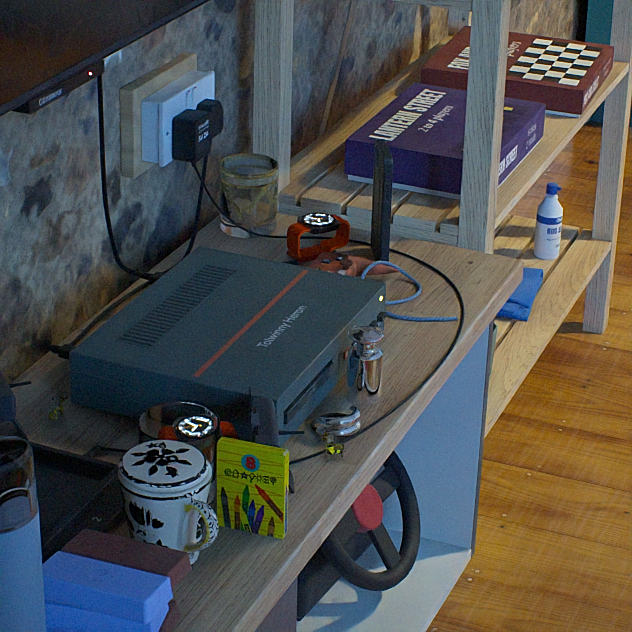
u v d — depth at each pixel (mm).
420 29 3207
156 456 1589
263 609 1593
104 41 1777
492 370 2773
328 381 1916
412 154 2468
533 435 2988
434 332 2086
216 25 2364
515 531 2711
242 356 1863
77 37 1722
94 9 1743
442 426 2421
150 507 1561
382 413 1902
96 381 1861
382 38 3021
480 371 2361
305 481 1768
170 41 2249
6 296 1974
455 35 3048
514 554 2652
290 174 2542
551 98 2815
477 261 2280
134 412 1858
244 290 2013
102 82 2095
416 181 2483
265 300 1990
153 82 2181
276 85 2406
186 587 1591
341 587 2392
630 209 3942
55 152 2017
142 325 1921
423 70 2872
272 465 1637
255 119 2441
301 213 2476
